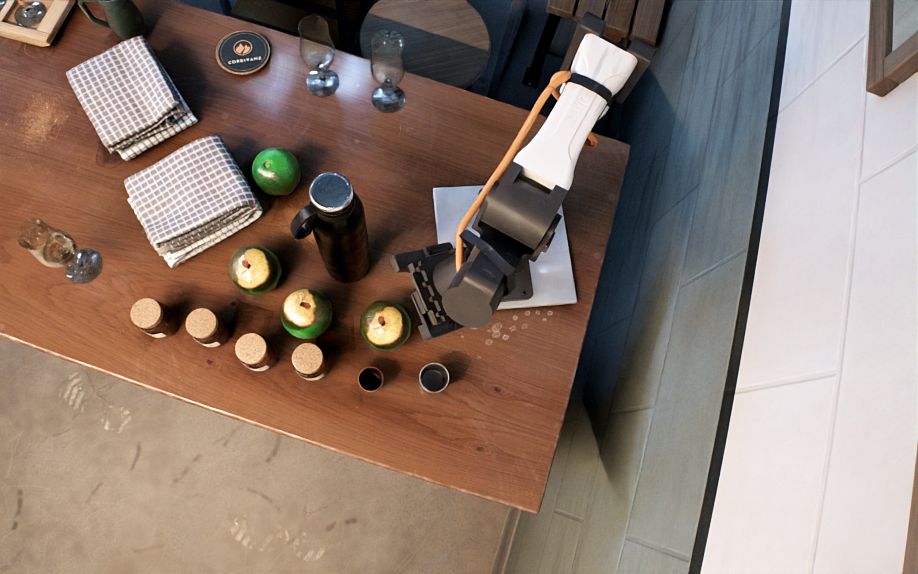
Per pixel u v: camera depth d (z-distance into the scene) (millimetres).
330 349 932
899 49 598
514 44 2255
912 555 398
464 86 1405
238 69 1038
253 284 883
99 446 1719
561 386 955
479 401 935
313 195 695
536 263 995
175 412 1771
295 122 1030
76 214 945
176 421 1764
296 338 931
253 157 1005
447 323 736
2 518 1632
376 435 904
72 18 1041
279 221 979
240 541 1693
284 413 898
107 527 1661
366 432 904
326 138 1028
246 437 1774
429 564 1733
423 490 1788
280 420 895
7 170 952
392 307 890
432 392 886
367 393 920
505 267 611
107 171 970
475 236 636
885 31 636
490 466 910
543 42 1996
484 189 651
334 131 1033
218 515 1706
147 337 906
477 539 1766
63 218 941
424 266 722
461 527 1771
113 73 945
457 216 1003
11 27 995
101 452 1715
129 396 1768
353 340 940
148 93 945
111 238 941
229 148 1004
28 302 899
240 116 1022
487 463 910
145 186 908
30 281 908
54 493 1668
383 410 915
